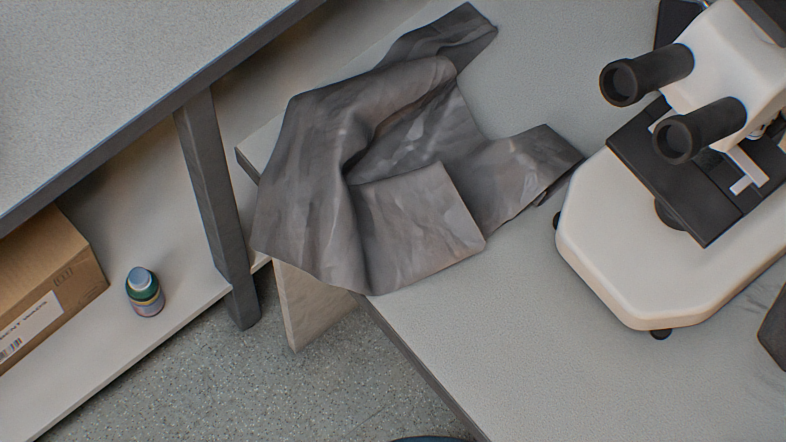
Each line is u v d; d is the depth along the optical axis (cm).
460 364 181.5
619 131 170.3
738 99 148.6
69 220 224.7
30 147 172.8
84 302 236.7
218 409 256.1
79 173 174.4
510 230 186.6
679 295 177.9
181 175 245.2
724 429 178.8
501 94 192.2
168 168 245.6
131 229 242.4
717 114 145.0
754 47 148.6
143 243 241.6
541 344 182.2
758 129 158.8
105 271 240.2
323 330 259.2
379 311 183.5
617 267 179.0
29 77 175.6
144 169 245.5
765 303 183.6
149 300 231.3
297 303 240.9
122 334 237.0
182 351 259.2
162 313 238.0
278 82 250.1
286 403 256.4
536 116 191.3
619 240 180.0
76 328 237.3
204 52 176.4
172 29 177.3
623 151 169.5
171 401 256.5
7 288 221.4
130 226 242.5
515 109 191.6
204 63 176.0
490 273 185.0
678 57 148.2
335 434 254.7
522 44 194.4
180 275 240.0
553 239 186.3
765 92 147.4
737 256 179.3
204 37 177.0
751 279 181.2
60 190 174.4
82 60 176.2
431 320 183.2
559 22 195.3
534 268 185.1
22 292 221.2
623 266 179.0
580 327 182.8
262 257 240.8
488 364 181.4
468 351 182.0
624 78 144.6
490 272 185.0
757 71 147.8
